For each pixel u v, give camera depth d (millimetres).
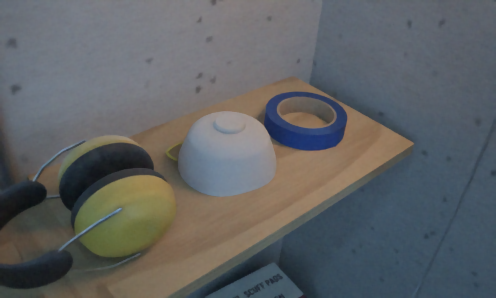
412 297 812
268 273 953
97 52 516
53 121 521
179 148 596
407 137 705
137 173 426
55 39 475
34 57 468
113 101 564
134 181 416
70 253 445
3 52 444
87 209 403
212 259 454
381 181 776
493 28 547
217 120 539
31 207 490
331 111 654
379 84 710
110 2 496
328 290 996
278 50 724
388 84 698
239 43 660
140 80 576
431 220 723
